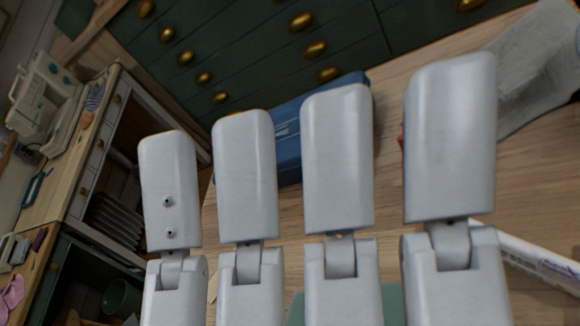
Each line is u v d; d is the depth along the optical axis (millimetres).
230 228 88
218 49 1589
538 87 340
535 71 337
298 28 1379
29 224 1824
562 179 314
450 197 70
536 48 353
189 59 1653
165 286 99
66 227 1700
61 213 1588
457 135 68
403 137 77
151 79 1851
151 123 2165
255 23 1436
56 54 1982
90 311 2452
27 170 2038
